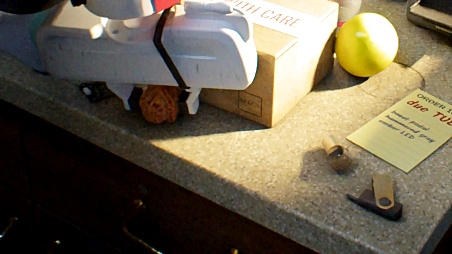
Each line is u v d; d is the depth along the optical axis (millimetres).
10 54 854
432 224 677
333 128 787
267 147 751
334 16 845
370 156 753
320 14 820
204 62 708
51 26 692
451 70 906
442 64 917
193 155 731
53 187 905
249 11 811
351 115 810
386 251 644
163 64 715
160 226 830
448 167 748
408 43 954
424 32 982
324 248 675
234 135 763
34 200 948
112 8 644
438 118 816
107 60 720
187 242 817
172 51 708
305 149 753
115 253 895
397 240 656
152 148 740
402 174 733
